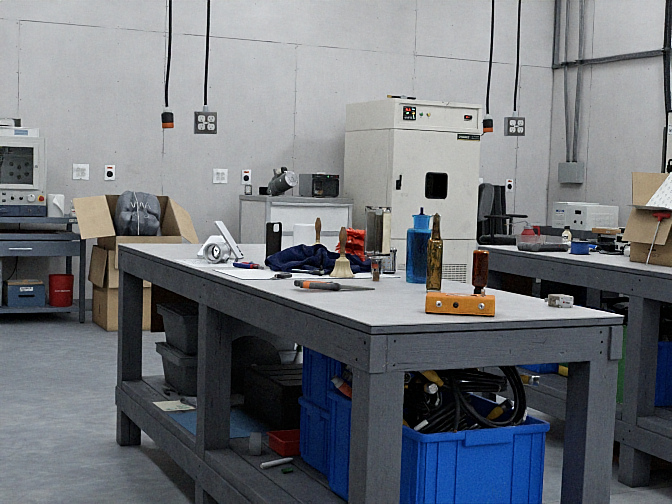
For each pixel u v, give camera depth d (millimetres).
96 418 4924
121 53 8617
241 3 9018
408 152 8337
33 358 6416
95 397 5379
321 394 3124
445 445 2497
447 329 2324
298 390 3604
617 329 2526
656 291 3929
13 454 4250
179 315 4107
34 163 7718
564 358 2475
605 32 9728
